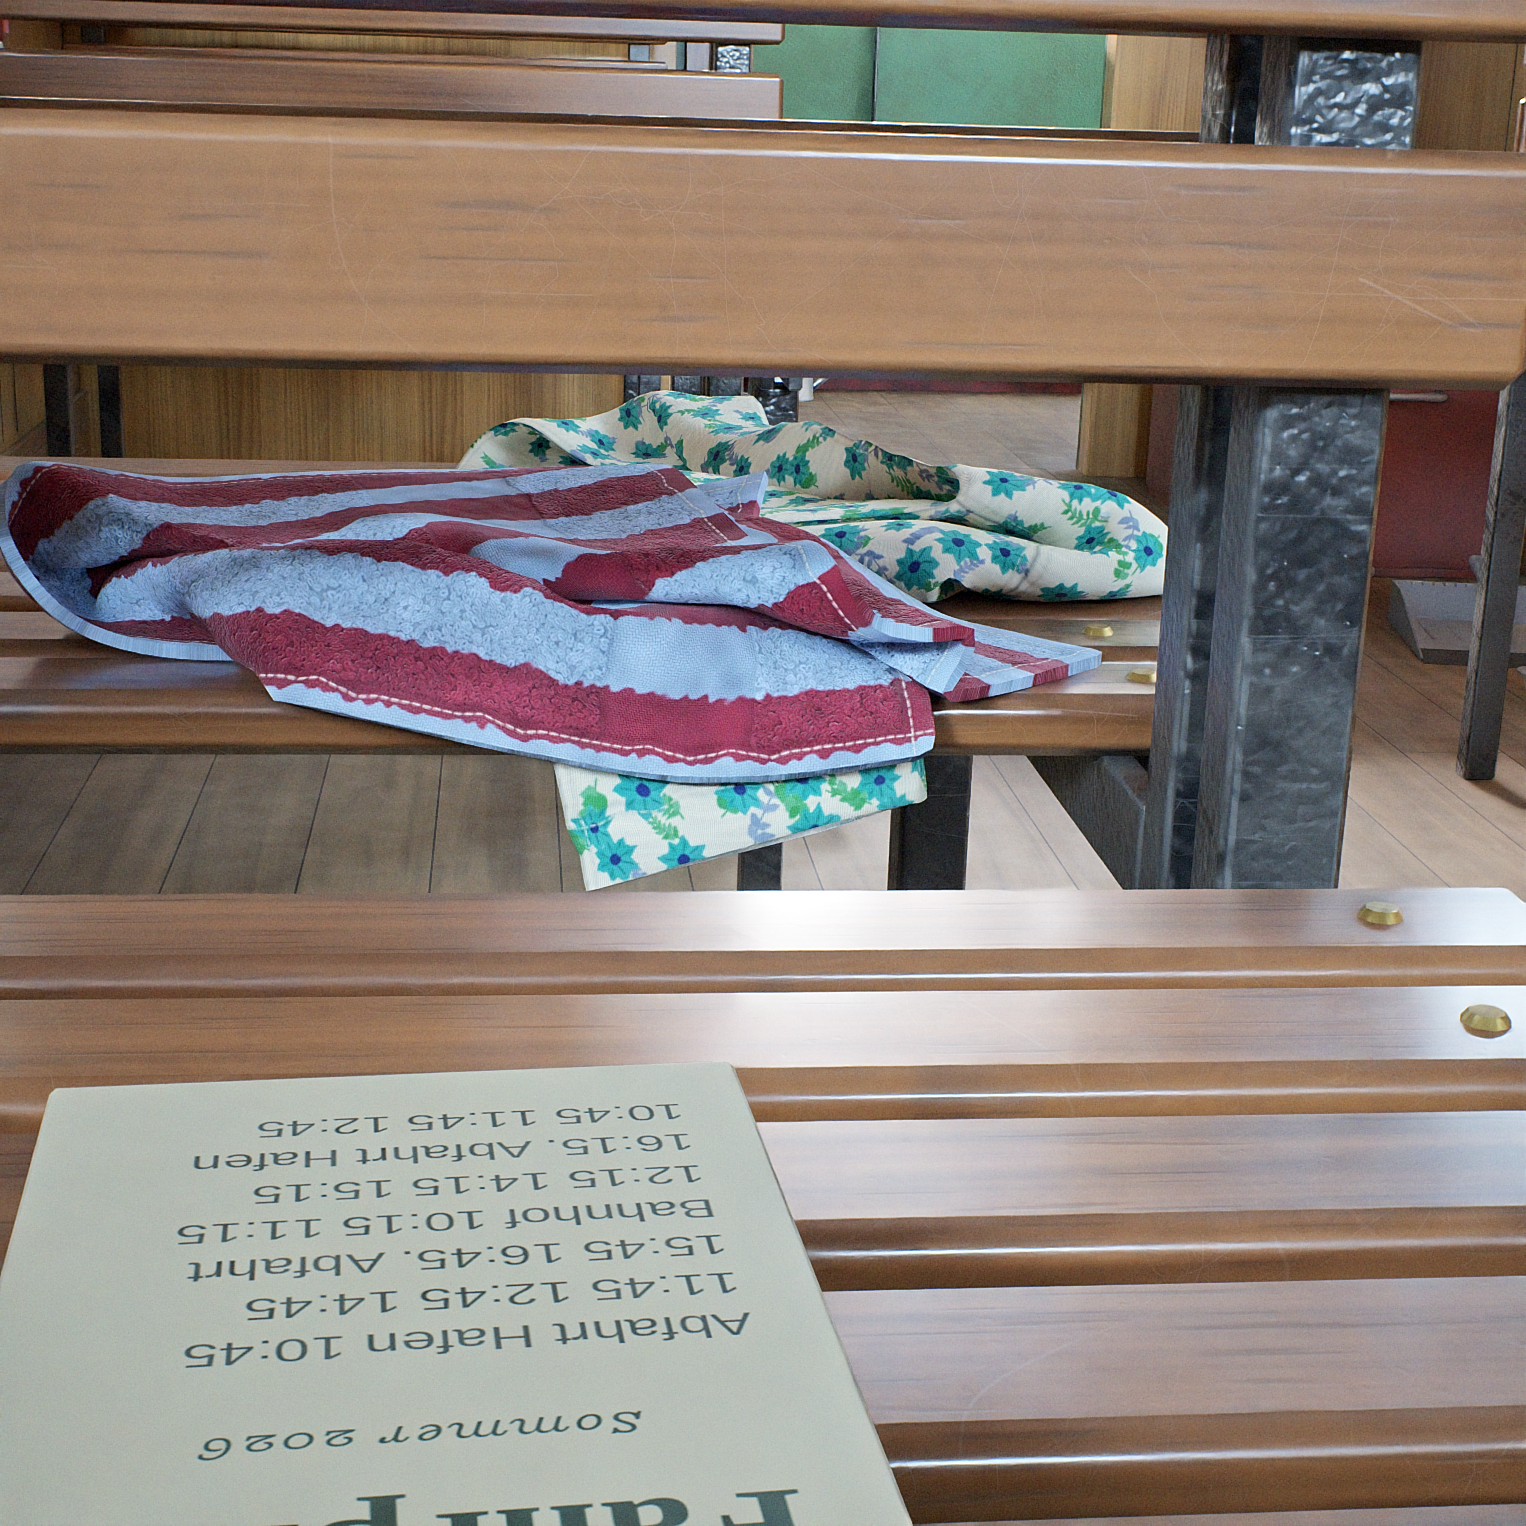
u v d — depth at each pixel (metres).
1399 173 0.500
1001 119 4.488
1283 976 0.475
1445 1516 0.290
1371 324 0.509
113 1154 0.319
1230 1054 0.425
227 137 0.475
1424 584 2.795
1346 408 0.530
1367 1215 0.368
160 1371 0.268
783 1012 0.437
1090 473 3.726
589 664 0.627
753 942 0.471
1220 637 0.558
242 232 0.480
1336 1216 0.368
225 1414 0.260
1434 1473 0.310
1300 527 0.537
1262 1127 0.396
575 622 0.623
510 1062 0.411
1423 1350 0.328
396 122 0.481
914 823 1.016
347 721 0.640
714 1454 0.256
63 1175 0.313
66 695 0.635
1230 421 0.551
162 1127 0.328
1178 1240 0.363
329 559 0.641
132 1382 0.266
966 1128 0.392
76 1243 0.296
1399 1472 0.310
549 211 0.485
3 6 1.858
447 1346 0.275
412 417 3.596
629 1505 0.246
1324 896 0.507
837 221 0.491
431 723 0.626
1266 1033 0.434
